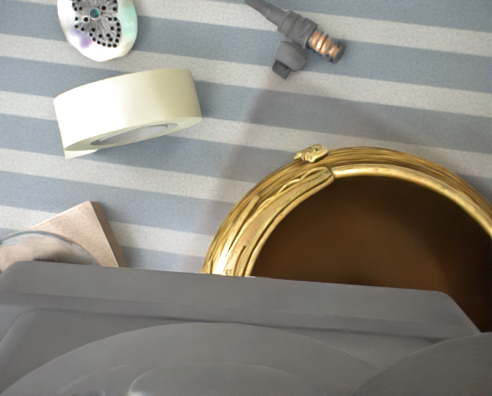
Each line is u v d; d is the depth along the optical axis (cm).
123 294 20.2
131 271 21.7
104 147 43.1
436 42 42.3
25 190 44.5
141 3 43.9
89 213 42.5
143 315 19.7
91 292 20.1
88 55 43.4
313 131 42.9
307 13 43.0
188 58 43.6
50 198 44.3
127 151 43.9
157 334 13.6
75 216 42.6
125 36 43.2
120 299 19.9
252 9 43.3
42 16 44.4
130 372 12.4
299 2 43.0
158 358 12.7
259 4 42.5
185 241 43.6
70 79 44.3
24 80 44.5
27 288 20.1
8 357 17.2
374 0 42.7
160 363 12.6
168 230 43.7
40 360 17.2
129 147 43.9
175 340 13.3
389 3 42.6
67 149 40.8
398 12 42.5
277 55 42.1
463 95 42.2
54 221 42.7
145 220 43.8
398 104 42.5
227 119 43.4
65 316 19.4
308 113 43.0
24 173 44.5
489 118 42.0
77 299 19.8
